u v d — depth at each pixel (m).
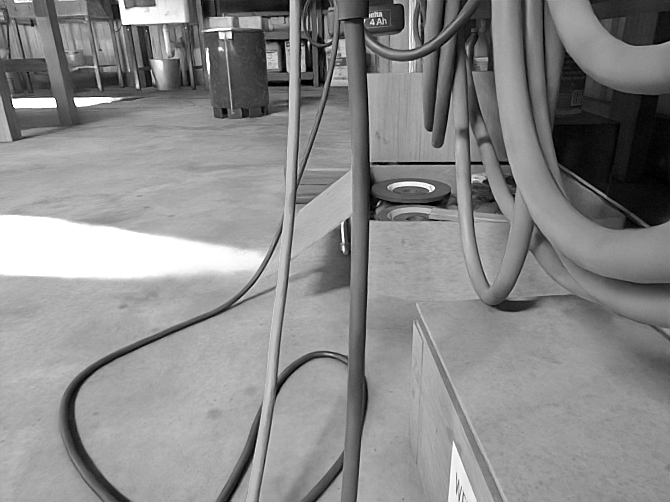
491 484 0.232
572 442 0.240
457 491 0.271
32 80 4.906
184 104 3.152
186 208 1.071
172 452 0.421
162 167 1.456
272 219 0.987
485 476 0.237
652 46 0.124
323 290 0.693
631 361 0.298
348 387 0.212
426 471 0.360
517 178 0.175
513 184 0.720
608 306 0.137
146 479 0.395
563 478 0.220
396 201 0.684
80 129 2.232
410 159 0.786
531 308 0.361
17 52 4.851
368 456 0.411
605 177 0.821
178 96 3.720
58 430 0.449
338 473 0.395
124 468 0.406
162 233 0.928
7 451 0.427
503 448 0.237
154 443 0.431
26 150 1.774
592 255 0.120
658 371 0.289
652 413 0.257
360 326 0.205
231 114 2.427
